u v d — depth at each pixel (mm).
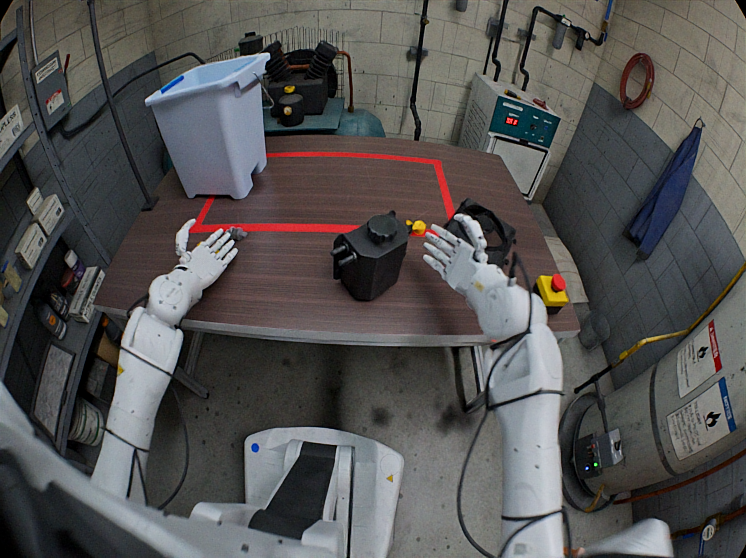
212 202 731
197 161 633
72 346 648
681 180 686
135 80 1058
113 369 880
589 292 1626
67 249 777
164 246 623
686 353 486
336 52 1088
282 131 1291
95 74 682
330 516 453
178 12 985
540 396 269
